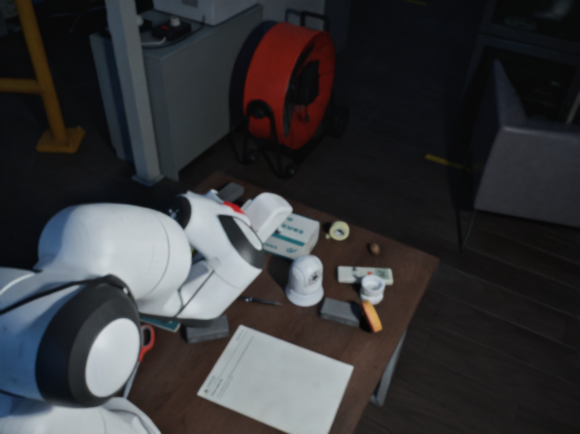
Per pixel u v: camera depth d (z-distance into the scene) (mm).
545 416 2004
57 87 3741
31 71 3903
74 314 451
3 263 2462
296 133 3219
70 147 3137
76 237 525
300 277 1345
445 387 2078
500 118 2234
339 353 1291
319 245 1575
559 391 2088
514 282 2522
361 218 2824
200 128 3008
